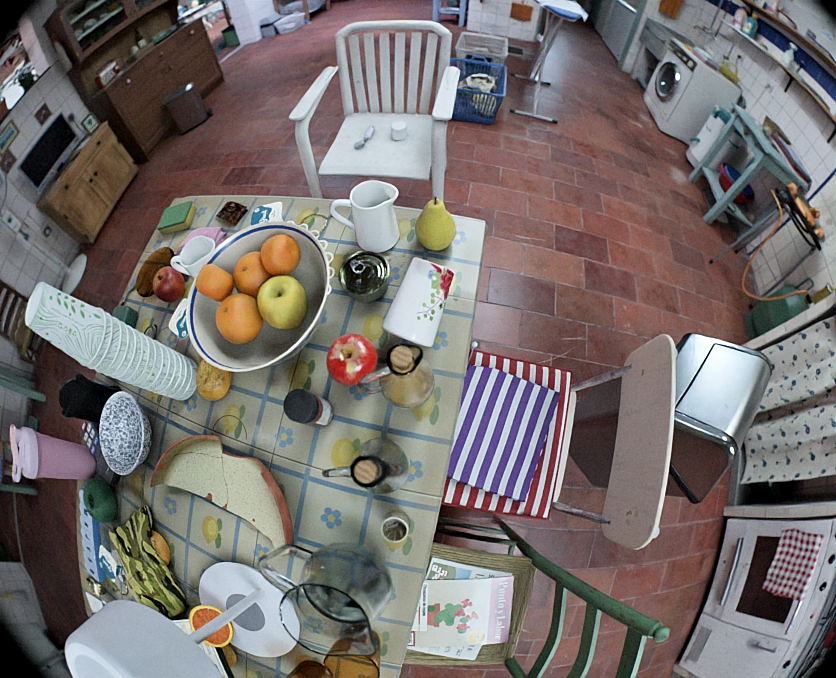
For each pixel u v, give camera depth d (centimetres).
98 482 35.5
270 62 234.0
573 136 181.2
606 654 78.1
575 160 171.5
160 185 169.3
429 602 59.5
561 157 171.6
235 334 41.1
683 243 152.6
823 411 53.3
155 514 38.4
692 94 148.4
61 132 86.2
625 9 196.5
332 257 55.7
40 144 71.3
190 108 175.6
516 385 72.5
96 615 9.5
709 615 69.0
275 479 42.6
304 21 283.8
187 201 62.6
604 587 92.6
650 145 187.3
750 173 108.1
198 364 48.5
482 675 79.4
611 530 43.7
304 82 207.8
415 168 107.6
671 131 191.3
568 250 146.3
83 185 123.0
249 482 40.8
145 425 40.0
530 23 230.3
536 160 169.1
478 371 73.2
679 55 138.4
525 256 144.3
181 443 39.3
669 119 181.7
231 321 40.2
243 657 29.7
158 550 33.7
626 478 45.8
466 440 69.0
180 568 35.2
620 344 129.8
